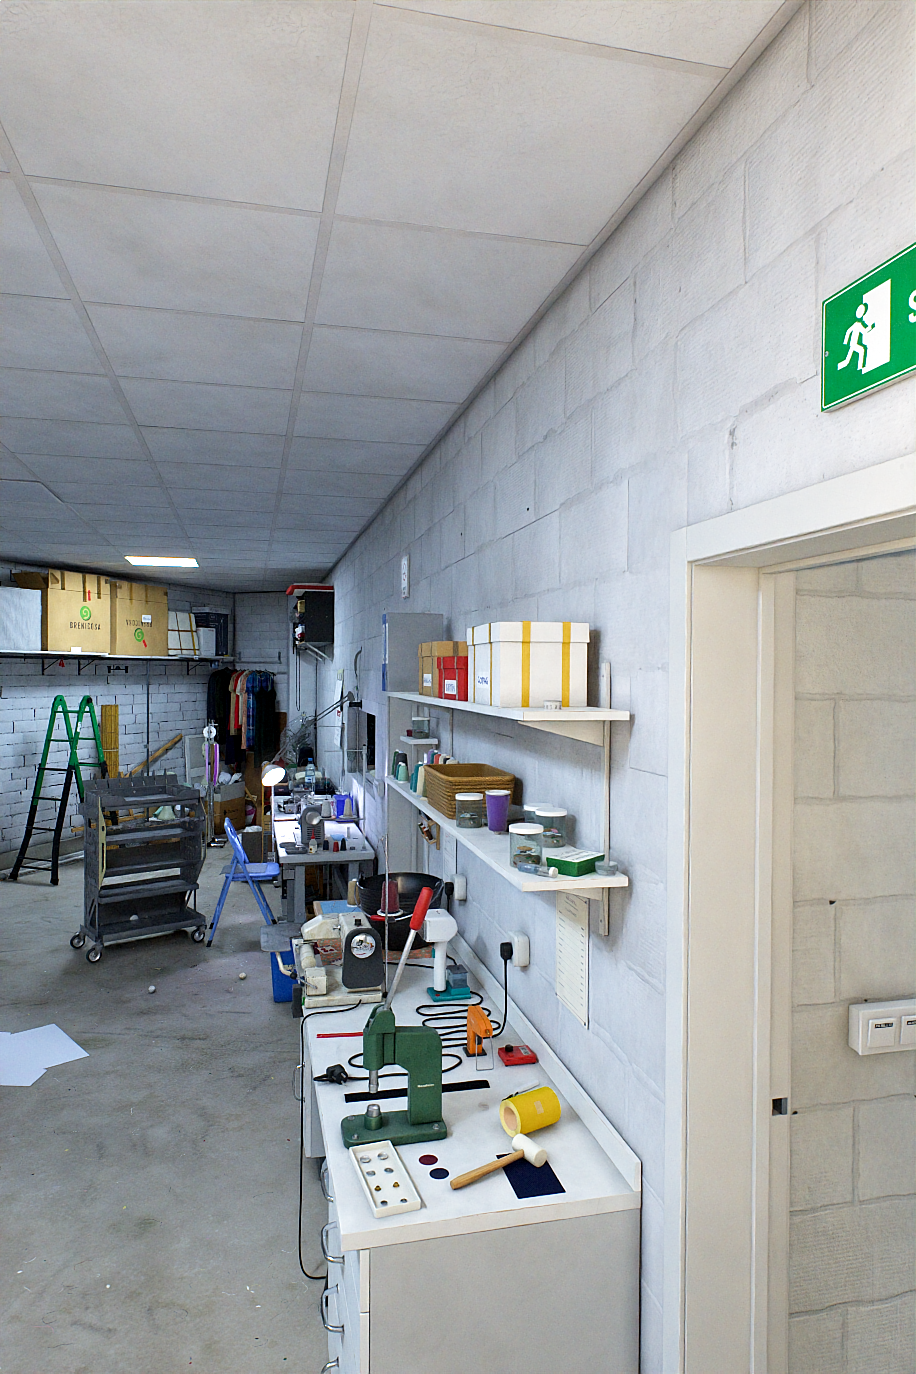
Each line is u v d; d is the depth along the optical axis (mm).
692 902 1569
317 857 5176
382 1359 1637
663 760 1674
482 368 2785
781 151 1308
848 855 1712
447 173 1694
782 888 1611
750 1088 1601
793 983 1687
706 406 1520
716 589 1572
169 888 5814
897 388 1073
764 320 1350
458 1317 1670
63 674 8409
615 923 1891
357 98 1475
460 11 1279
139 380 2921
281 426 3462
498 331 2481
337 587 7834
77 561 7842
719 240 1480
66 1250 2772
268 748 10304
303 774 7765
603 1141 1906
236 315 2381
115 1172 3203
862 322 1115
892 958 1738
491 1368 1687
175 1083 3895
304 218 1867
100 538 6458
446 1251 1663
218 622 10204
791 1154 1691
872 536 1221
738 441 1421
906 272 1041
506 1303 1692
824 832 1699
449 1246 1664
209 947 5807
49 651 7766
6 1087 3849
